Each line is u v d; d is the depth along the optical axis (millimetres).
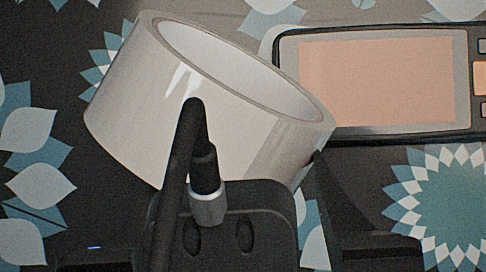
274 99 623
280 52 826
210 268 432
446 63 821
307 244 843
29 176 852
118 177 850
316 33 825
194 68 548
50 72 856
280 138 555
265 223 426
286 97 619
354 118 822
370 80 823
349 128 821
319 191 560
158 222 363
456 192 842
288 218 427
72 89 854
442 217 841
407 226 842
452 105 820
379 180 844
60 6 858
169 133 551
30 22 858
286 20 852
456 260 839
